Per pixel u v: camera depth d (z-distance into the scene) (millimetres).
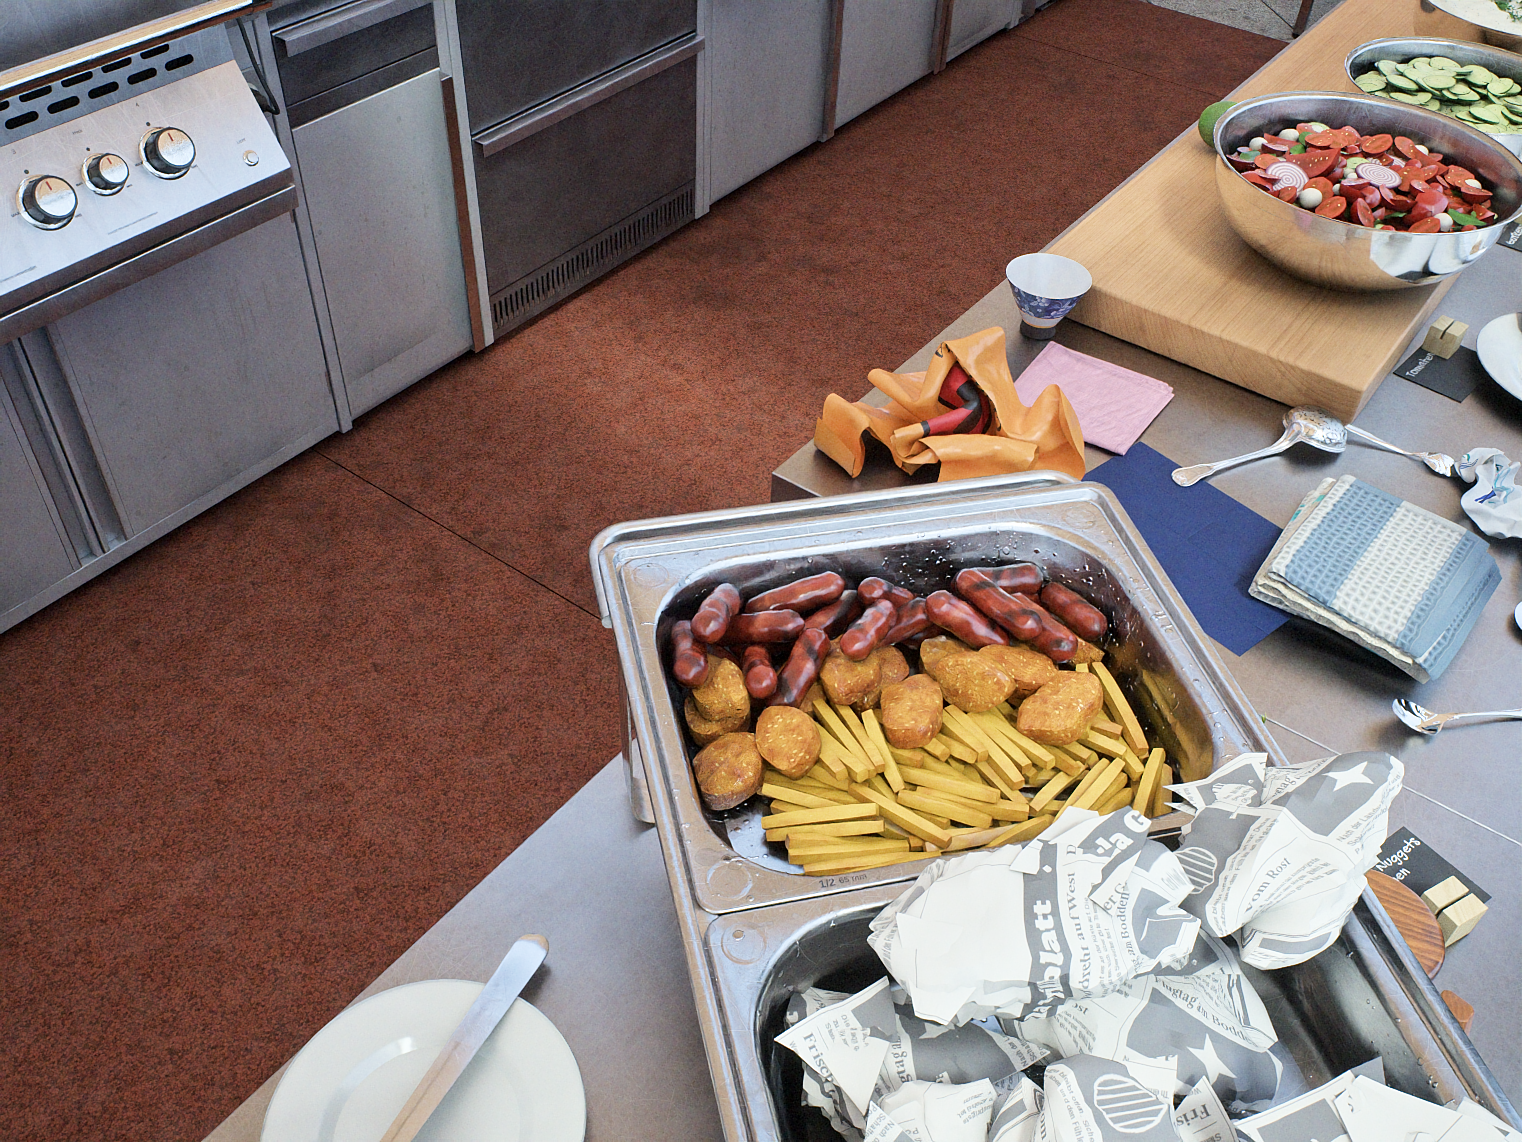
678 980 901
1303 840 646
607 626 857
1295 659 1135
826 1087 643
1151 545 1232
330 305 2486
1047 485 971
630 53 2850
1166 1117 548
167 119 1971
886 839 776
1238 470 1316
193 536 2482
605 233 3054
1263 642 1148
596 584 872
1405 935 805
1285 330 1407
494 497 2591
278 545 2473
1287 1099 686
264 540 2481
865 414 1272
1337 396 1356
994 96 3964
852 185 3541
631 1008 884
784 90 3375
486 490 2605
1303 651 1142
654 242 3220
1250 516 1267
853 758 790
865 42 3584
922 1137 579
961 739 807
